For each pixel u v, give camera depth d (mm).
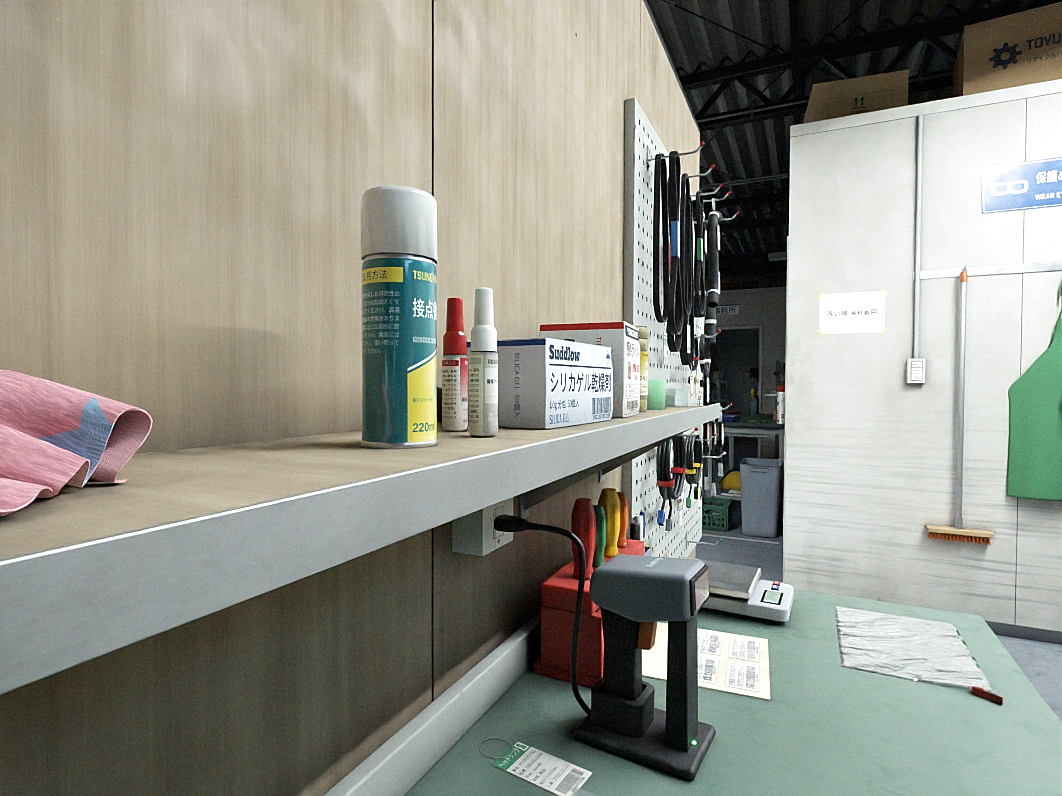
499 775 561
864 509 2947
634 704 602
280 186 437
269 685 433
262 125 422
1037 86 2620
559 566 947
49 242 304
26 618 122
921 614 958
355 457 329
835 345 2990
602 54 1110
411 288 372
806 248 3041
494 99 732
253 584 173
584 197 1030
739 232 10396
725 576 993
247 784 417
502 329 759
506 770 567
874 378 2917
